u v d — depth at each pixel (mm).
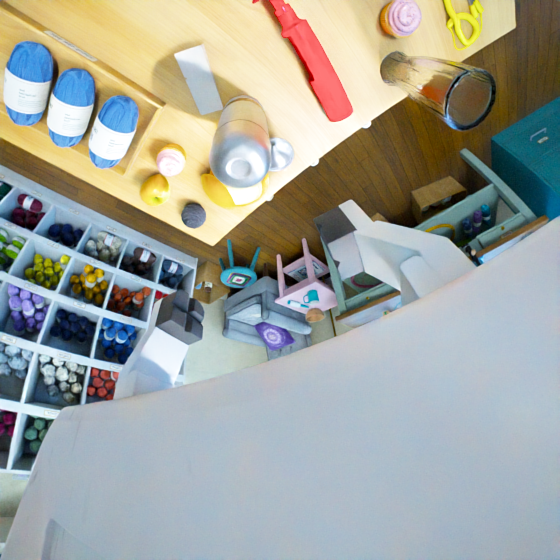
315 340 2191
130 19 187
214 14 207
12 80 156
